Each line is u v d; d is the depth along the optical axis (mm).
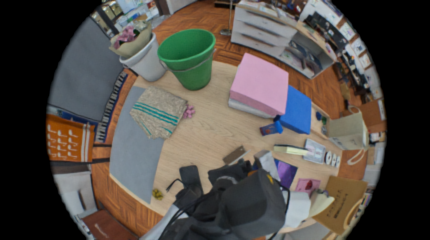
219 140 357
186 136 358
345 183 172
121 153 342
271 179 96
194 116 369
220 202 82
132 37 154
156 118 336
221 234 61
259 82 261
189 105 375
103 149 1023
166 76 395
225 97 380
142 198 314
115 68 314
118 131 353
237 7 601
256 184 75
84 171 746
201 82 332
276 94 256
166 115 339
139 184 324
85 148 221
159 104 344
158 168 339
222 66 402
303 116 311
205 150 352
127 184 320
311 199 266
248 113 372
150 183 328
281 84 262
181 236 52
